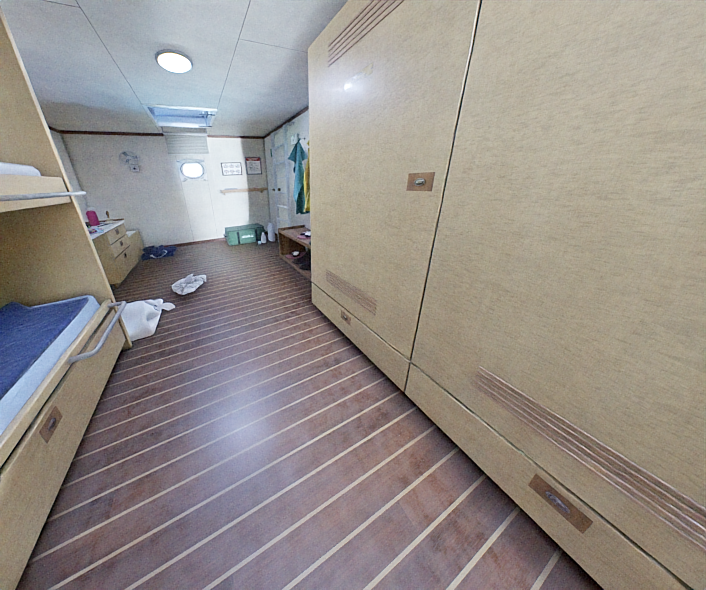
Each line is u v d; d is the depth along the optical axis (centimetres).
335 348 101.1
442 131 47.5
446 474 57.0
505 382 45.0
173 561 45.9
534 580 41.7
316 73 85.0
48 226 81.9
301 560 45.2
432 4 44.9
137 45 90.6
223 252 251.5
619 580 35.4
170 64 101.9
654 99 25.8
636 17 25.9
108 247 163.2
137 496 55.9
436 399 61.4
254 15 77.6
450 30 42.9
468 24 40.2
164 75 116.1
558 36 31.3
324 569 44.1
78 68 105.3
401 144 57.1
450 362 55.5
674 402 28.1
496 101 38.6
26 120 71.8
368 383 83.2
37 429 50.7
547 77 32.9
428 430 67.0
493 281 43.9
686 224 25.4
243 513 52.1
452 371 55.5
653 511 31.1
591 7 28.5
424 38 47.4
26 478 46.0
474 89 41.1
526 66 34.6
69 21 76.0
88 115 171.6
